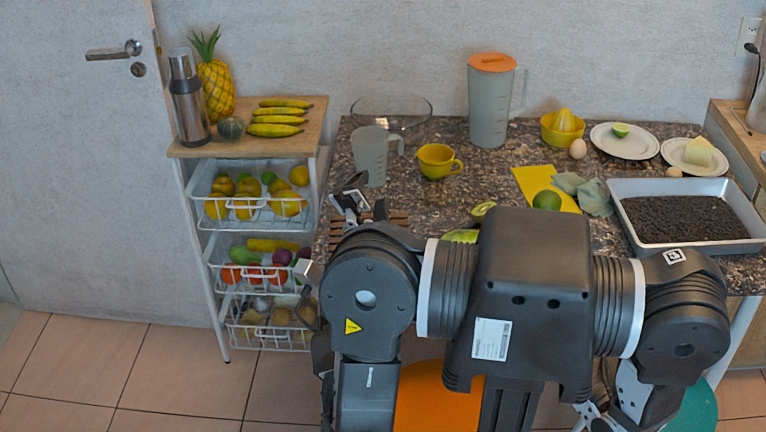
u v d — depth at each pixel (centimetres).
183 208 163.5
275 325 216.3
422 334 59.9
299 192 196.4
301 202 168.6
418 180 149.5
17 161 177.2
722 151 158.5
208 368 201.3
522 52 163.0
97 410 186.8
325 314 60.2
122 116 163.9
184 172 176.0
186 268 197.1
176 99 145.4
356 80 171.6
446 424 128.8
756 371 187.7
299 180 178.6
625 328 54.2
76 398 190.3
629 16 153.8
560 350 55.4
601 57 161.8
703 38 154.9
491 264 53.9
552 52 162.3
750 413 174.7
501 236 56.8
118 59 147.2
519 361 57.4
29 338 211.3
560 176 147.7
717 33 153.5
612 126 164.7
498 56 149.5
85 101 161.8
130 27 147.3
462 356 58.5
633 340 54.4
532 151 158.4
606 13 154.0
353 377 62.9
